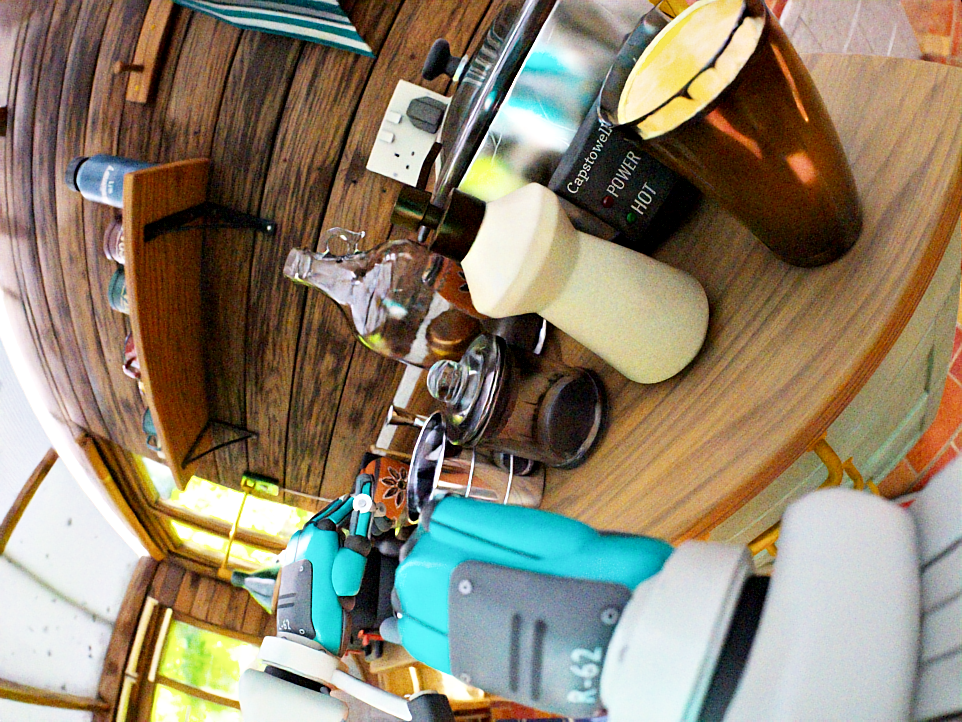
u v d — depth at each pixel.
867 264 0.077
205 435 0.734
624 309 0.144
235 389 0.696
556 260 0.128
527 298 0.135
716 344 0.154
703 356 0.160
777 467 0.114
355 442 0.828
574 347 0.286
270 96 0.367
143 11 0.200
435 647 0.065
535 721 1.013
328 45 0.316
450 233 0.131
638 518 0.168
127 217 0.282
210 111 0.358
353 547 0.152
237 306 0.574
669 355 0.154
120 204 0.321
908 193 0.052
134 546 1.325
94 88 0.250
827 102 0.084
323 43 0.312
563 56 0.123
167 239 0.380
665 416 0.175
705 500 0.134
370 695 0.093
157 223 0.338
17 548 0.440
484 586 0.062
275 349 0.642
